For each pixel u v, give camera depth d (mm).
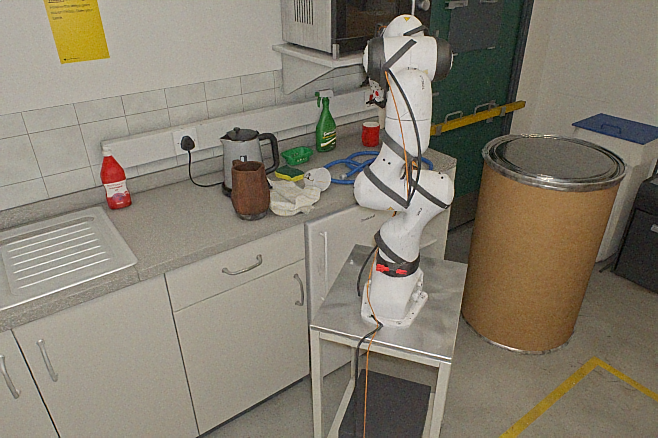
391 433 1572
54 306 1259
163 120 1757
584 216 1933
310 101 2058
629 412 2011
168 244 1486
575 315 2274
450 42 2531
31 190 1587
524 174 1951
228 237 1519
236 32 1797
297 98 2065
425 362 1220
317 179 1838
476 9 2550
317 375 1379
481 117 2829
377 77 1172
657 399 2066
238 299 1662
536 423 1968
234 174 1543
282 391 2112
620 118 2784
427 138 1162
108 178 1625
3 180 1527
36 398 1356
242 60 1855
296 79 1899
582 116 2995
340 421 1730
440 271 1500
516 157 2086
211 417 1815
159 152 1749
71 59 1512
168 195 1777
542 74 3124
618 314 2541
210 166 1935
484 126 3023
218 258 1542
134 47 1608
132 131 1706
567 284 2106
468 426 1958
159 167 1818
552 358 2275
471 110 2880
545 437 1912
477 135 3016
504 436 1917
